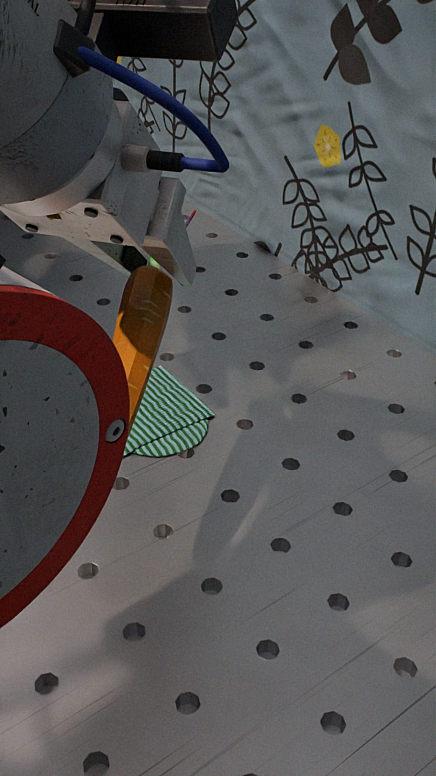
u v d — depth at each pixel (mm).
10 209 321
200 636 421
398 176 603
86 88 273
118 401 160
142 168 322
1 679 398
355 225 661
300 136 677
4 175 276
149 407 568
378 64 580
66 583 446
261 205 756
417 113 567
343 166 647
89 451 160
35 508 154
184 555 465
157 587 446
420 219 600
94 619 428
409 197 601
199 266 747
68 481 159
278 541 480
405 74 563
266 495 507
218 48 325
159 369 609
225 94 740
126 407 163
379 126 600
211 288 714
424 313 632
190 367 616
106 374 153
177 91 803
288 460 537
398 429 563
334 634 425
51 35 247
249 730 380
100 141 292
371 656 414
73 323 140
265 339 651
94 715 384
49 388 142
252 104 713
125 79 261
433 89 548
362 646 419
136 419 557
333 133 643
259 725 382
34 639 417
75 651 412
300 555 468
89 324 143
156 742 374
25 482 149
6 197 291
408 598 445
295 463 537
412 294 635
